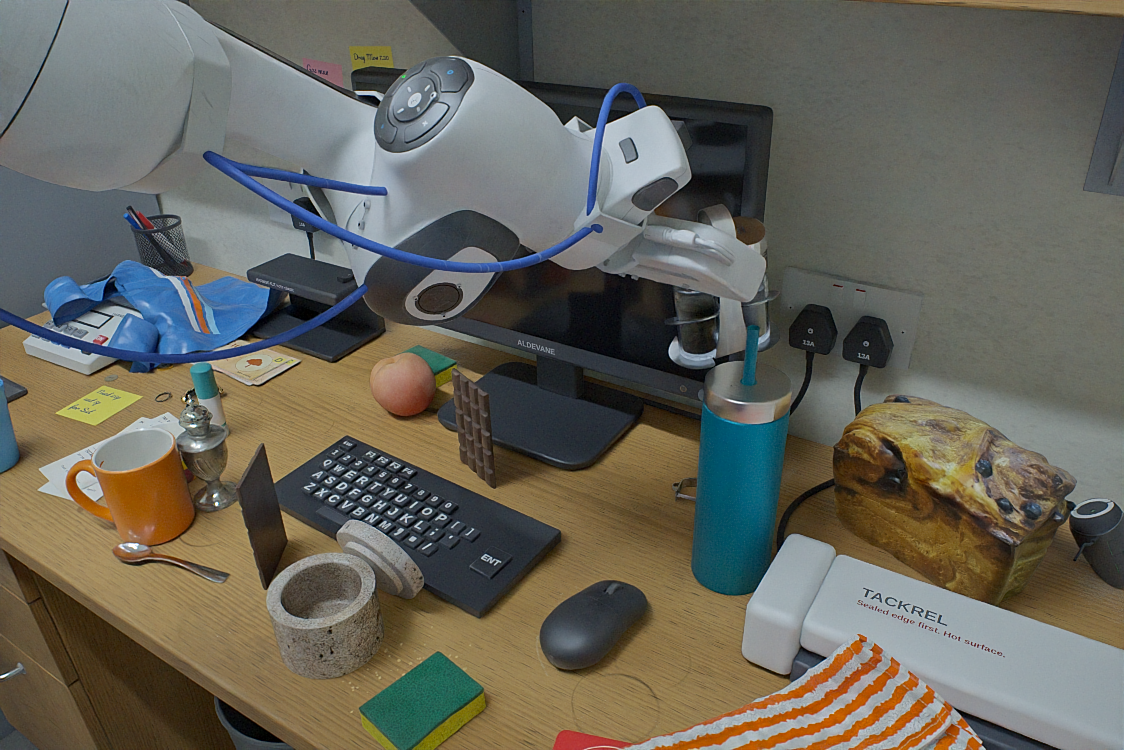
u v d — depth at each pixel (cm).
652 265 63.1
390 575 72.3
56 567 81.2
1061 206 75.1
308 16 113.4
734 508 71.8
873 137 81.4
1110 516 75.8
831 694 64.0
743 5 82.6
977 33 72.8
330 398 108.6
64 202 135.6
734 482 70.5
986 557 69.9
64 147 38.2
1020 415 85.3
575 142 55.6
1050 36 70.0
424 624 74.4
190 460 85.7
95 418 105.1
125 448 85.2
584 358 95.7
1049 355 81.3
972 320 83.9
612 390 106.5
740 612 75.0
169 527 83.7
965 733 59.0
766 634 66.5
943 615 65.0
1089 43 68.7
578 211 55.9
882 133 80.8
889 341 87.3
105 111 37.9
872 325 86.6
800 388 97.9
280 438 100.7
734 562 74.7
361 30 109.6
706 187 78.5
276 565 80.9
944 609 65.5
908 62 76.8
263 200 135.5
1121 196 72.2
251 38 121.1
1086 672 59.7
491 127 49.1
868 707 62.3
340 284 117.1
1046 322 80.1
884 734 60.8
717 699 66.8
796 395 98.5
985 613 65.0
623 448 97.7
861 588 67.8
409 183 50.4
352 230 55.8
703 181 78.4
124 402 108.4
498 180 51.1
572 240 53.9
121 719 117.2
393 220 52.3
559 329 95.7
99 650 111.5
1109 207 73.1
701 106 75.9
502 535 82.3
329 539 84.5
